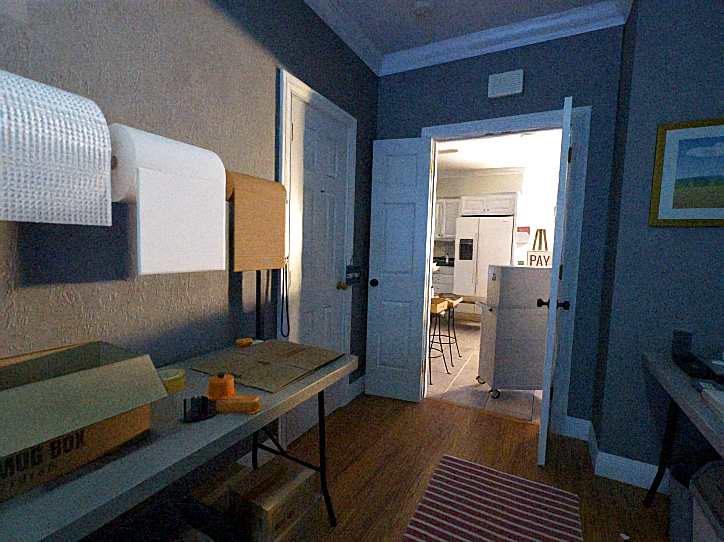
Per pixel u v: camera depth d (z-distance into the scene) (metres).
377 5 2.151
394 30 2.396
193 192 1.108
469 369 3.537
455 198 6.544
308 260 2.168
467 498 1.710
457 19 2.259
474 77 2.489
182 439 0.856
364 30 2.407
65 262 1.074
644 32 1.745
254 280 1.774
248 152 1.685
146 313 1.303
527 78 2.333
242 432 0.939
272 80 1.794
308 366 1.340
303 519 1.325
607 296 2.023
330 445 2.130
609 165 2.150
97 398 0.716
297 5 1.924
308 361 1.394
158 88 1.288
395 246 2.710
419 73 2.672
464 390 3.014
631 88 1.780
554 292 1.908
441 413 2.584
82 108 0.826
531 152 5.300
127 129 0.962
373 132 2.817
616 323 1.863
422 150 2.598
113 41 1.150
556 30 2.221
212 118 1.497
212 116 1.497
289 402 1.109
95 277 1.148
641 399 1.831
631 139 1.792
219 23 1.498
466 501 1.690
